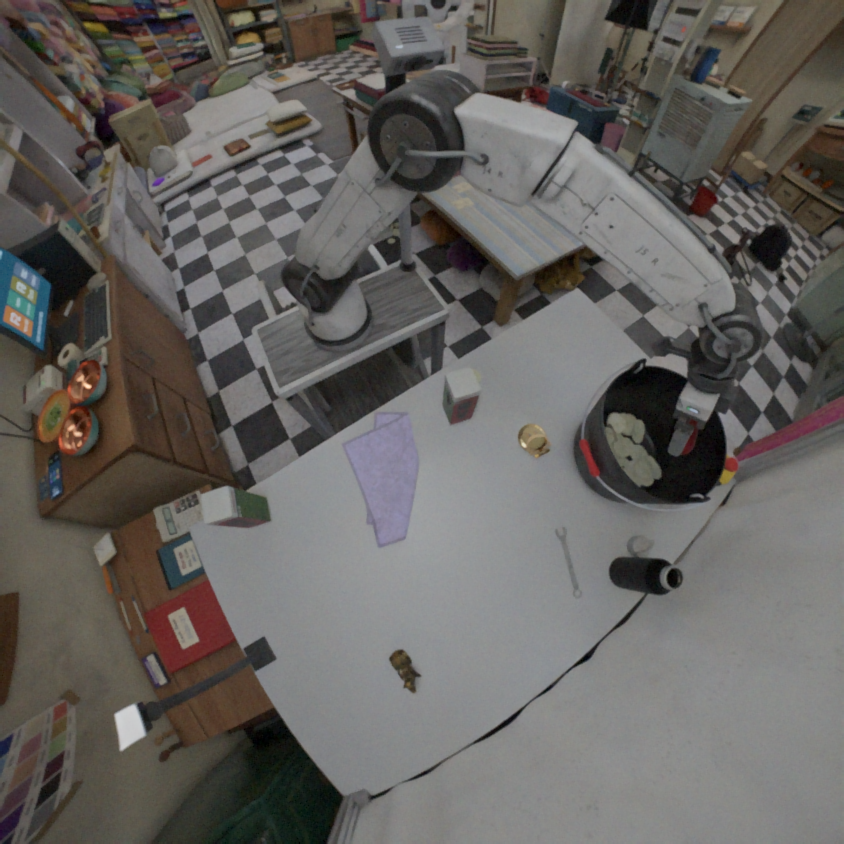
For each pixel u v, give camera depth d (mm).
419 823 366
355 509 746
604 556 705
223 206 2351
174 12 2760
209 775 646
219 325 1861
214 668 777
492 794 371
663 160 2175
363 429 823
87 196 1339
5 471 645
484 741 547
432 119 262
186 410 1310
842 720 205
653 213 266
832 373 1823
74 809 477
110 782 514
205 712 698
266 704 764
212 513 565
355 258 522
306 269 595
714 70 2720
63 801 471
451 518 741
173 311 1698
